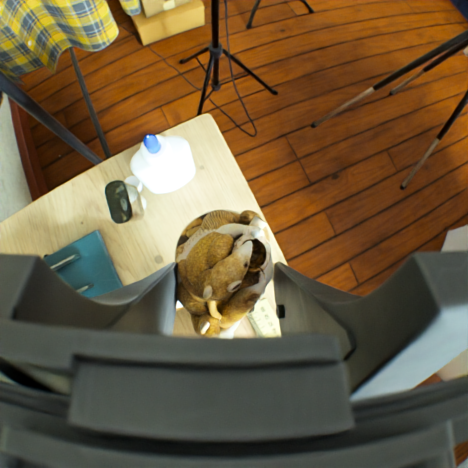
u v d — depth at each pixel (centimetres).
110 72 129.4
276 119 129.5
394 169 129.7
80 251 37.2
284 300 13.0
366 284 125.4
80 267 37.0
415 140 131.2
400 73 79.0
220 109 128.5
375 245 127.0
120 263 38.4
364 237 126.8
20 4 39.5
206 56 131.2
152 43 131.2
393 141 130.7
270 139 128.8
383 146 130.3
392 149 130.4
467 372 72.7
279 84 131.6
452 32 139.2
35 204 38.6
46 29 50.8
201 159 39.7
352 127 130.5
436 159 131.0
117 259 38.4
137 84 129.2
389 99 132.5
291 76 131.5
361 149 129.8
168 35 130.6
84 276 36.9
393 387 6.3
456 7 140.2
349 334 6.5
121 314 7.7
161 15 117.6
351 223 127.2
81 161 125.9
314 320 8.9
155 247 38.7
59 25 51.1
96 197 38.9
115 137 127.1
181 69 130.3
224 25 132.9
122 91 128.8
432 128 132.9
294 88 131.0
